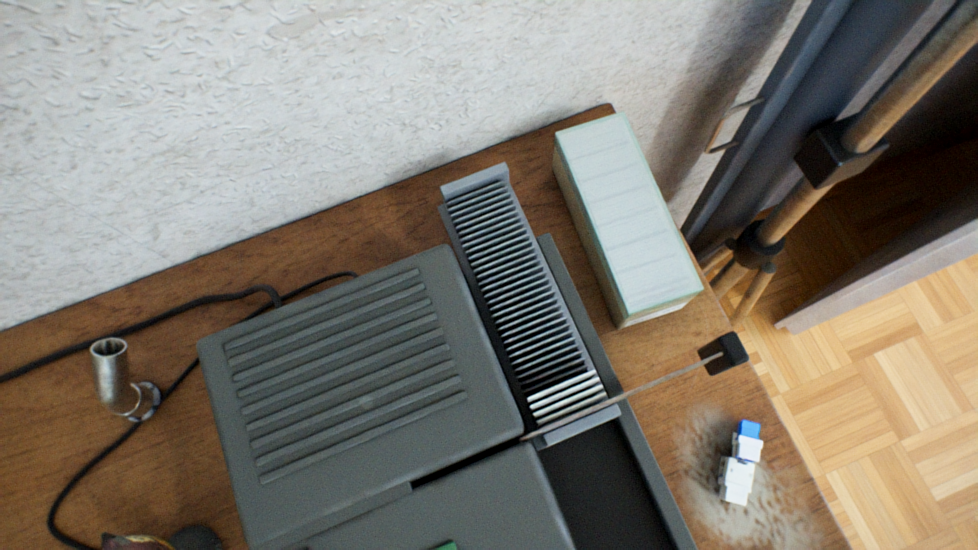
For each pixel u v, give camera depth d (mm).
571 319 468
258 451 382
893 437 1182
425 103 470
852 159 528
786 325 1202
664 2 474
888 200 1326
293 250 542
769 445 481
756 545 460
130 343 521
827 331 1246
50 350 521
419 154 536
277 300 471
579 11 442
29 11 286
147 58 334
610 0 445
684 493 472
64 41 306
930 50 418
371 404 389
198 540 461
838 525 463
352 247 541
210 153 426
